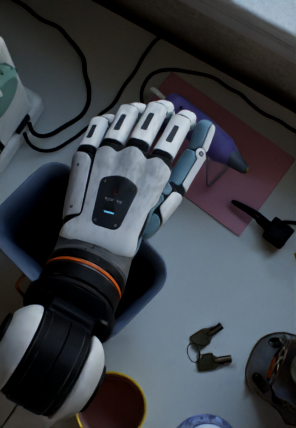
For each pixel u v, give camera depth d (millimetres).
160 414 1075
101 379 555
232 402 1079
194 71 1186
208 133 653
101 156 629
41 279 573
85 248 588
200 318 1106
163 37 1202
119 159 627
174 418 1074
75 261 581
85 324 569
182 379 1086
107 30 1205
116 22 1208
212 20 1131
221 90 1184
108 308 572
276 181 1150
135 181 622
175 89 1181
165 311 1108
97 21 1208
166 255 1126
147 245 987
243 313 1108
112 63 1192
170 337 1099
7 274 1117
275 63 1141
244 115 1175
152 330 1101
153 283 990
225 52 1198
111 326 577
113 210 615
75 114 1173
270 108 1178
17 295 1111
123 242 608
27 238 1107
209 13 1077
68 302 566
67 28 1205
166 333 1101
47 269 585
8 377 530
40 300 577
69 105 1176
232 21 1062
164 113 661
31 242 1124
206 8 1069
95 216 616
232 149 1051
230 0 956
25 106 1088
